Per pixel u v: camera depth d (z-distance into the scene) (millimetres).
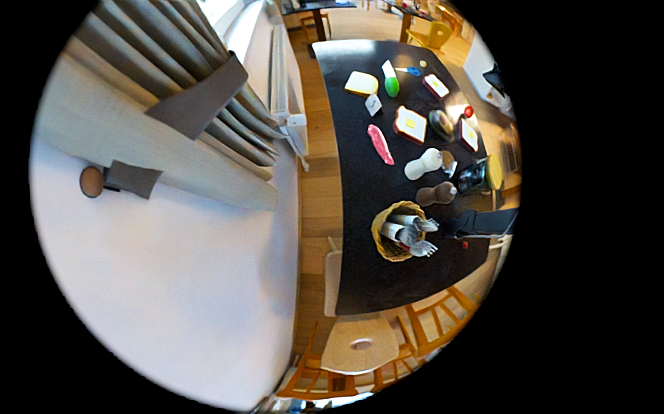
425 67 352
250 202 317
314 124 1296
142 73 93
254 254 440
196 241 242
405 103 380
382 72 434
